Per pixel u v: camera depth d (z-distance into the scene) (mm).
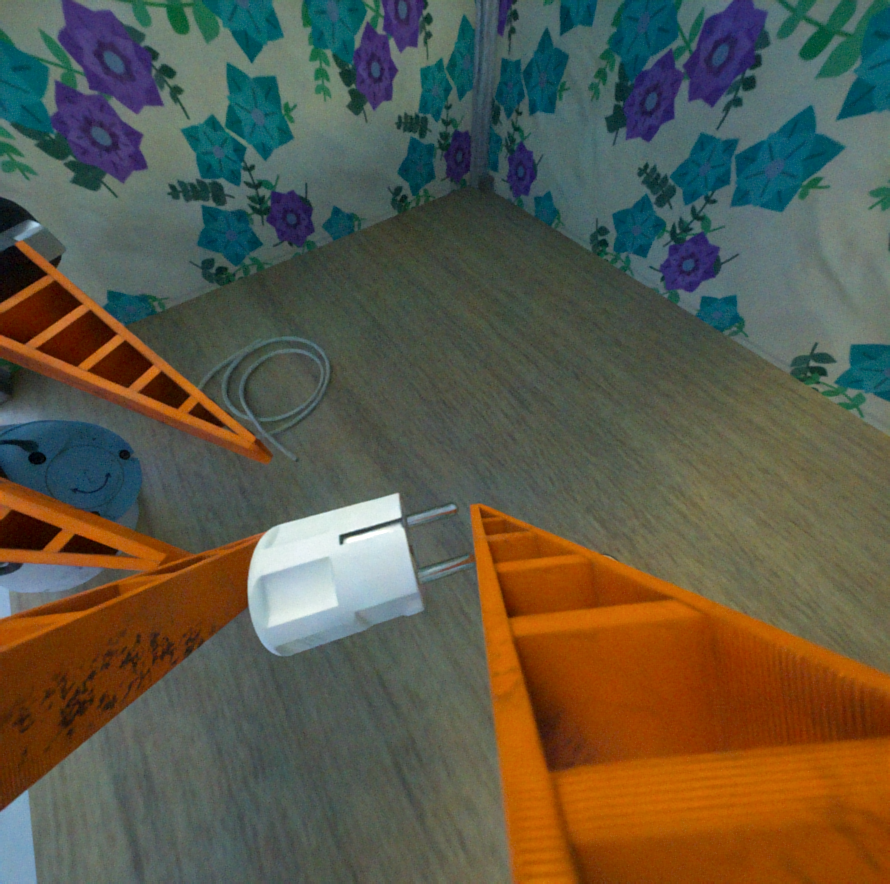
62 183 374
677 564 339
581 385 451
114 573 335
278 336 497
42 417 427
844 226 347
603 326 507
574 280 560
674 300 530
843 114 309
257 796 257
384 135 544
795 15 300
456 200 687
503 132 607
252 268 563
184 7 342
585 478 385
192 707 283
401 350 483
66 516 73
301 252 596
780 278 411
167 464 394
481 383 453
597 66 439
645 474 387
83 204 394
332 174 537
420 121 563
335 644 305
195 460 397
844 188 333
